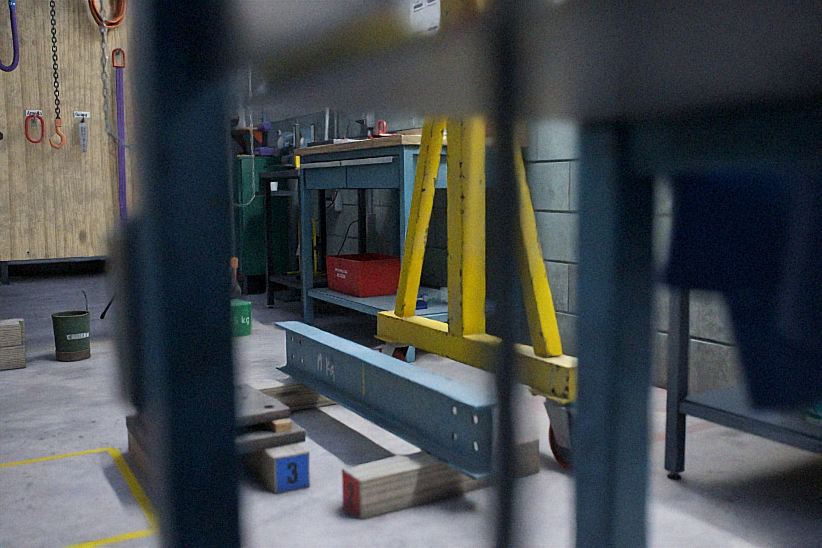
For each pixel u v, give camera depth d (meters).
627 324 0.624
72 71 3.313
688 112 0.546
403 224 3.014
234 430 0.470
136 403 0.489
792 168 0.542
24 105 3.234
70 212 3.360
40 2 3.228
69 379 2.931
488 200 0.252
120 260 0.478
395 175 3.057
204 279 0.453
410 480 1.715
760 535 1.557
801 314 0.517
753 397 0.629
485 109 0.250
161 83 0.431
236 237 0.461
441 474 1.758
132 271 0.480
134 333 0.484
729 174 0.584
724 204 0.584
